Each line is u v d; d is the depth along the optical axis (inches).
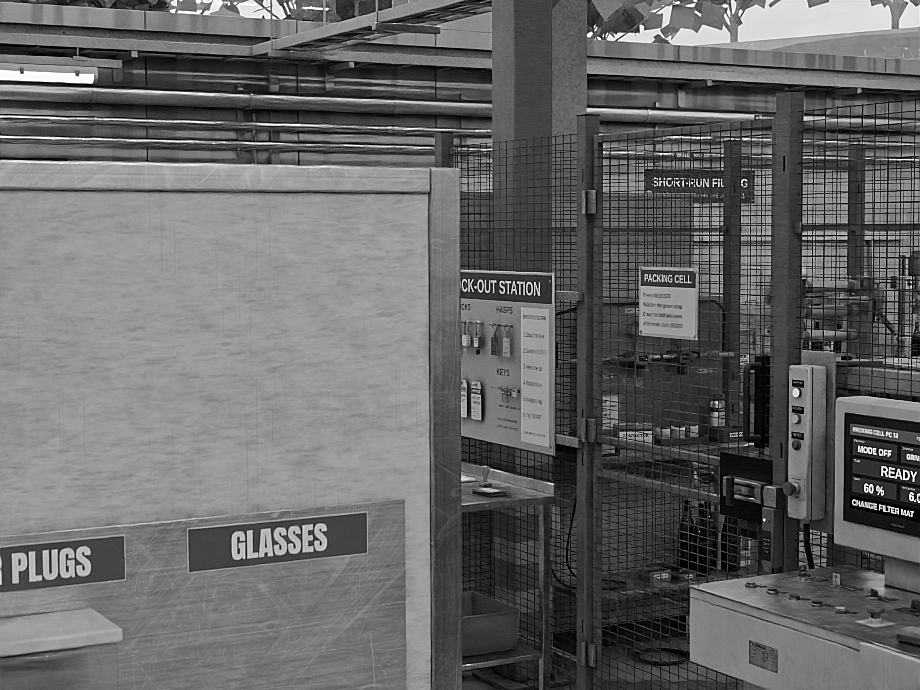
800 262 187.41
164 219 69.81
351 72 416.56
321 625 74.04
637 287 281.67
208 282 70.93
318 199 73.21
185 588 70.78
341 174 73.42
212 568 71.27
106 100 380.95
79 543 68.34
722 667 163.80
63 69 366.07
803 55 487.43
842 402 170.73
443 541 77.09
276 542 72.66
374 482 75.41
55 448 68.12
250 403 72.21
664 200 283.16
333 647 74.40
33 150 378.82
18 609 67.32
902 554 163.90
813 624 151.32
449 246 76.30
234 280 71.51
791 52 485.16
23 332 67.19
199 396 71.04
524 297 236.93
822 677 150.73
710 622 165.25
